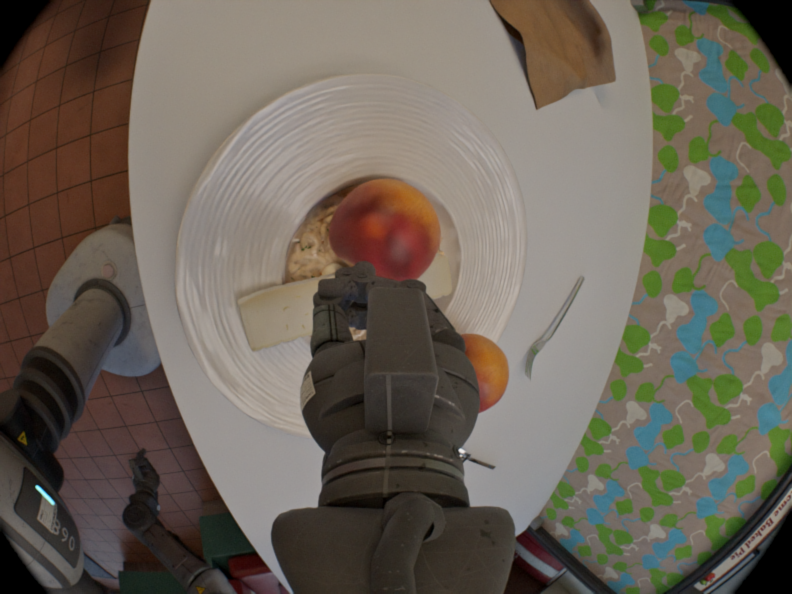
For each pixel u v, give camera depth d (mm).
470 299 306
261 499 320
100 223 699
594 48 297
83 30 371
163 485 1059
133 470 346
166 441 1019
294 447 315
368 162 218
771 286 275
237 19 159
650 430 567
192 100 172
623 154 427
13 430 150
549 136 333
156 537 279
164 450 1024
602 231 452
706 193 394
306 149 194
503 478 589
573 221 403
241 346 217
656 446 545
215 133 191
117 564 999
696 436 441
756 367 311
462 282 295
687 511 411
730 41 170
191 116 177
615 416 669
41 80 354
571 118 341
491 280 307
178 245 167
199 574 247
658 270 541
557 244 400
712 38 212
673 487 473
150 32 129
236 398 218
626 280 561
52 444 239
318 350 111
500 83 279
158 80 152
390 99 200
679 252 485
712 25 188
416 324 73
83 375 360
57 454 740
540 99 303
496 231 289
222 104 184
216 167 164
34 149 456
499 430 493
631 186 468
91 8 335
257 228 199
